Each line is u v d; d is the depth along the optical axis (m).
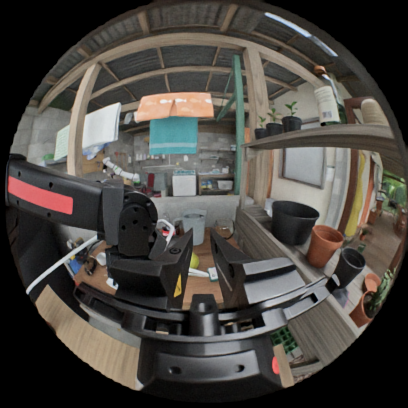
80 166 0.578
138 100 1.742
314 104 1.092
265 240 0.415
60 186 0.058
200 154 4.278
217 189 4.529
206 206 0.722
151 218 0.133
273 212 0.580
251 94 0.610
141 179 3.816
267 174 0.733
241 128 0.765
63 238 0.606
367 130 0.053
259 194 0.762
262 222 0.760
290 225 0.478
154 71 0.990
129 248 0.112
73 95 0.576
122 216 0.103
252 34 0.362
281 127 0.378
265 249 0.410
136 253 0.118
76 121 0.414
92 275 0.276
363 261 0.145
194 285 0.343
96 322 0.391
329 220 1.088
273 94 1.757
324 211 1.308
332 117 0.136
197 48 0.713
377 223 1.400
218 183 4.659
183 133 1.089
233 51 0.764
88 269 0.293
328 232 0.371
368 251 0.810
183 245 0.086
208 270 0.398
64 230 0.592
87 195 0.082
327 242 0.283
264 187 0.754
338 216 1.047
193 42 0.410
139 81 1.167
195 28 0.360
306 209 0.594
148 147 4.135
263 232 0.432
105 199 0.094
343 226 1.011
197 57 0.893
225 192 5.078
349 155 0.825
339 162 0.884
